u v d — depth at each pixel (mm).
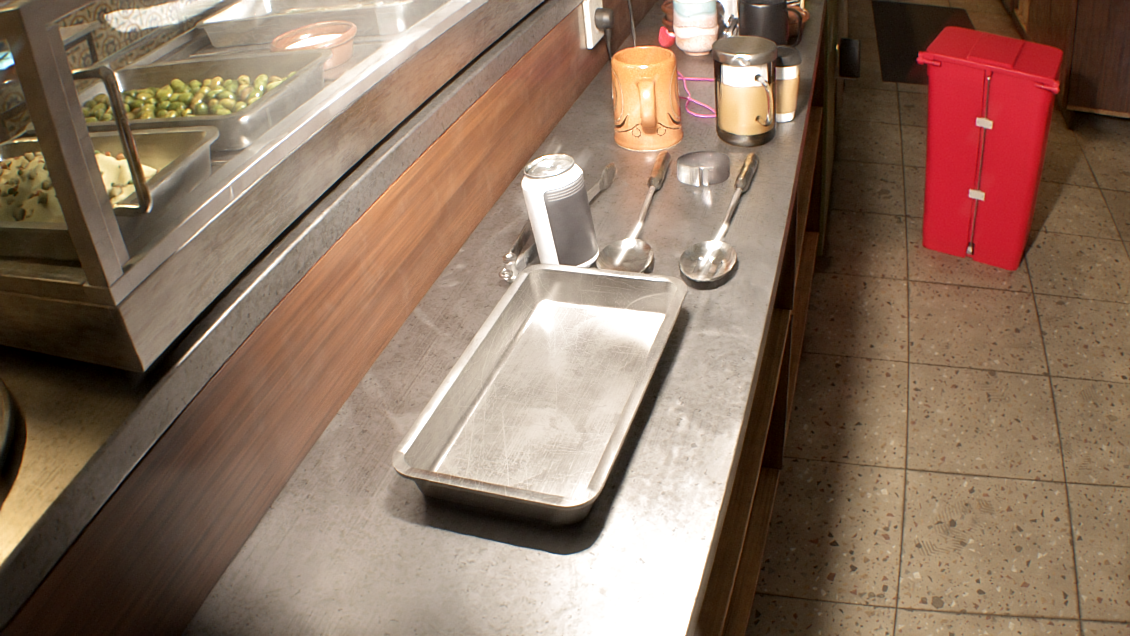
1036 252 2594
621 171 1219
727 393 821
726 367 852
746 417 810
